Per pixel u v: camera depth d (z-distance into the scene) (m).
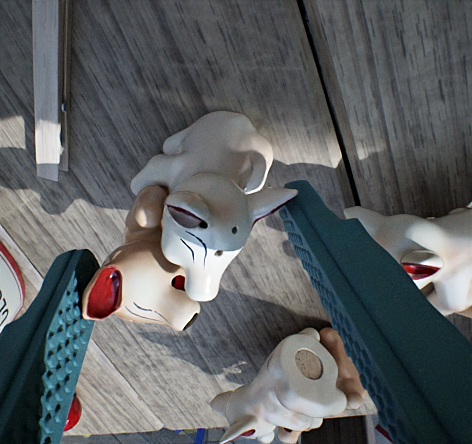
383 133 0.149
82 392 0.277
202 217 0.096
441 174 0.154
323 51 0.138
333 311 0.084
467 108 0.139
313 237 0.098
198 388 0.254
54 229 0.197
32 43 0.148
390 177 0.158
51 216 0.193
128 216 0.138
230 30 0.137
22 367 0.084
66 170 0.176
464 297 0.134
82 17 0.141
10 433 0.071
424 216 0.165
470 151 0.148
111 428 0.300
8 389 0.079
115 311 0.120
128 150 0.167
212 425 0.277
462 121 0.142
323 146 0.155
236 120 0.144
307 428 0.193
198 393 0.257
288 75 0.142
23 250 0.208
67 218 0.192
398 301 0.071
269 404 0.183
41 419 0.081
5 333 0.097
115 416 0.289
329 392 0.171
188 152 0.131
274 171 0.164
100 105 0.158
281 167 0.162
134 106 0.156
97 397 0.278
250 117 0.153
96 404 0.283
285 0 0.130
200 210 0.095
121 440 2.018
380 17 0.128
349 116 0.147
